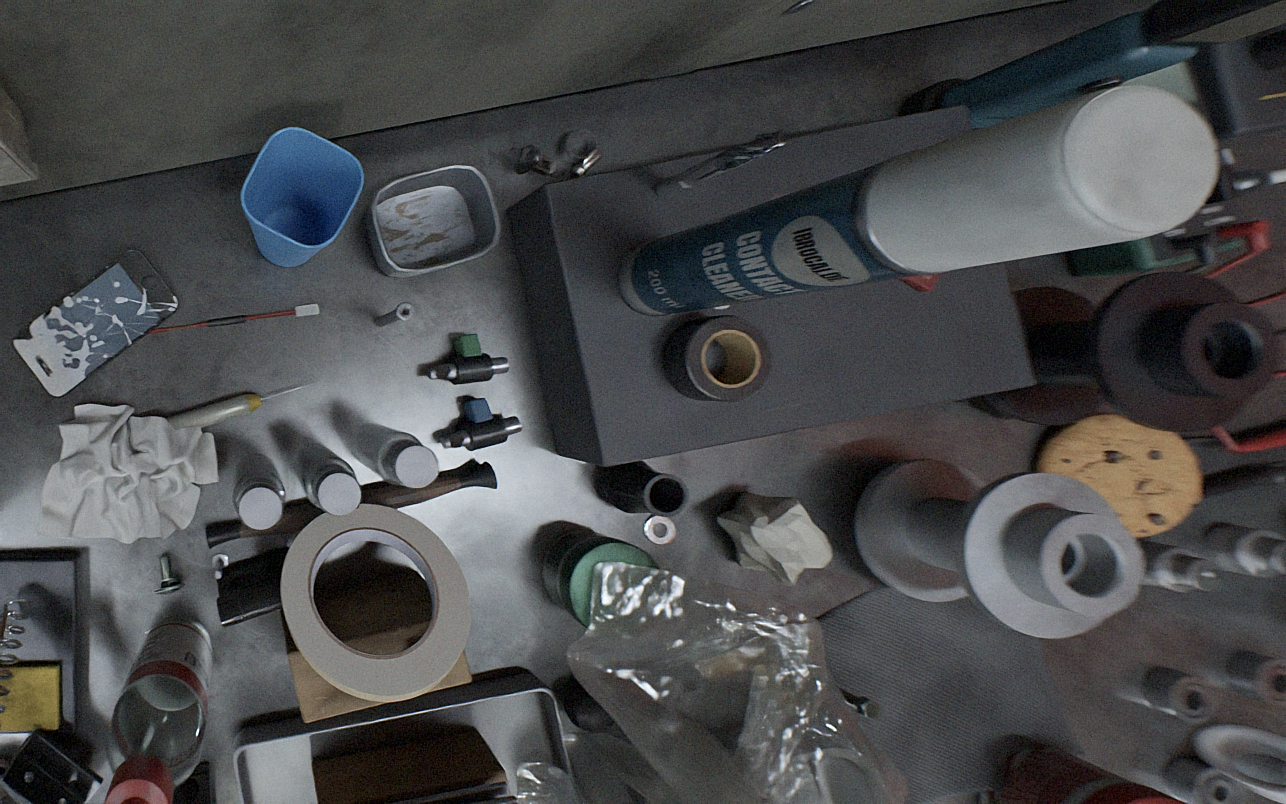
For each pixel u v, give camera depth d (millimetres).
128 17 208
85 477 364
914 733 368
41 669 353
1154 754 367
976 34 387
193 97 273
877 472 375
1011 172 161
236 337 380
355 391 379
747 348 313
